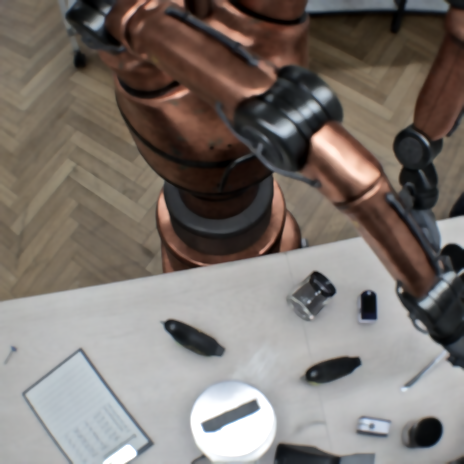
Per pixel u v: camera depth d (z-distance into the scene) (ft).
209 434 1.980
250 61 1.728
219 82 1.766
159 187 6.958
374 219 1.776
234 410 1.808
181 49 1.815
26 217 6.802
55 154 7.229
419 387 2.818
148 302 3.071
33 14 8.728
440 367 2.863
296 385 2.853
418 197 2.543
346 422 2.751
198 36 1.809
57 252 6.577
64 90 7.755
